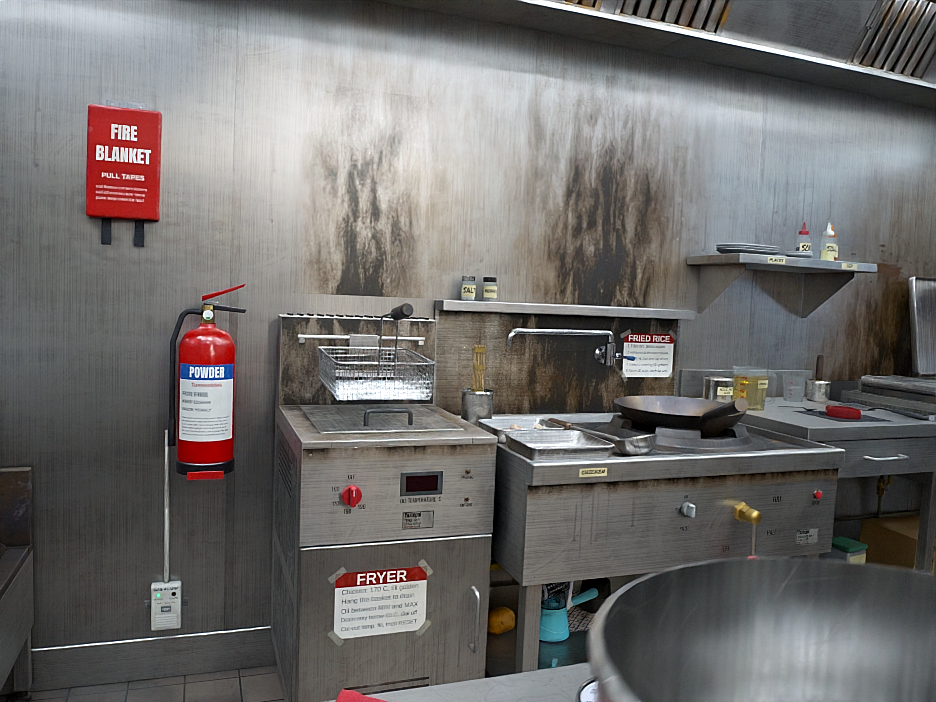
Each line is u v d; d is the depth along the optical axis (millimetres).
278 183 2065
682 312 2450
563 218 2375
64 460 1930
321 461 1563
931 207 2943
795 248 2714
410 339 2093
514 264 2330
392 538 1630
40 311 1884
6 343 1862
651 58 2444
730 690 163
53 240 1882
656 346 2514
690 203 2540
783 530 1844
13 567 1717
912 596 158
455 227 2254
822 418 2206
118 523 1988
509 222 2314
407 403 2135
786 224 2691
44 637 1944
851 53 2514
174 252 1985
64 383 1916
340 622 1599
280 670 1879
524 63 2290
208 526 2070
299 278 2105
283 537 1839
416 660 1668
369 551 1610
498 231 2303
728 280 2426
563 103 2346
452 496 1672
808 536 1875
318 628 1584
